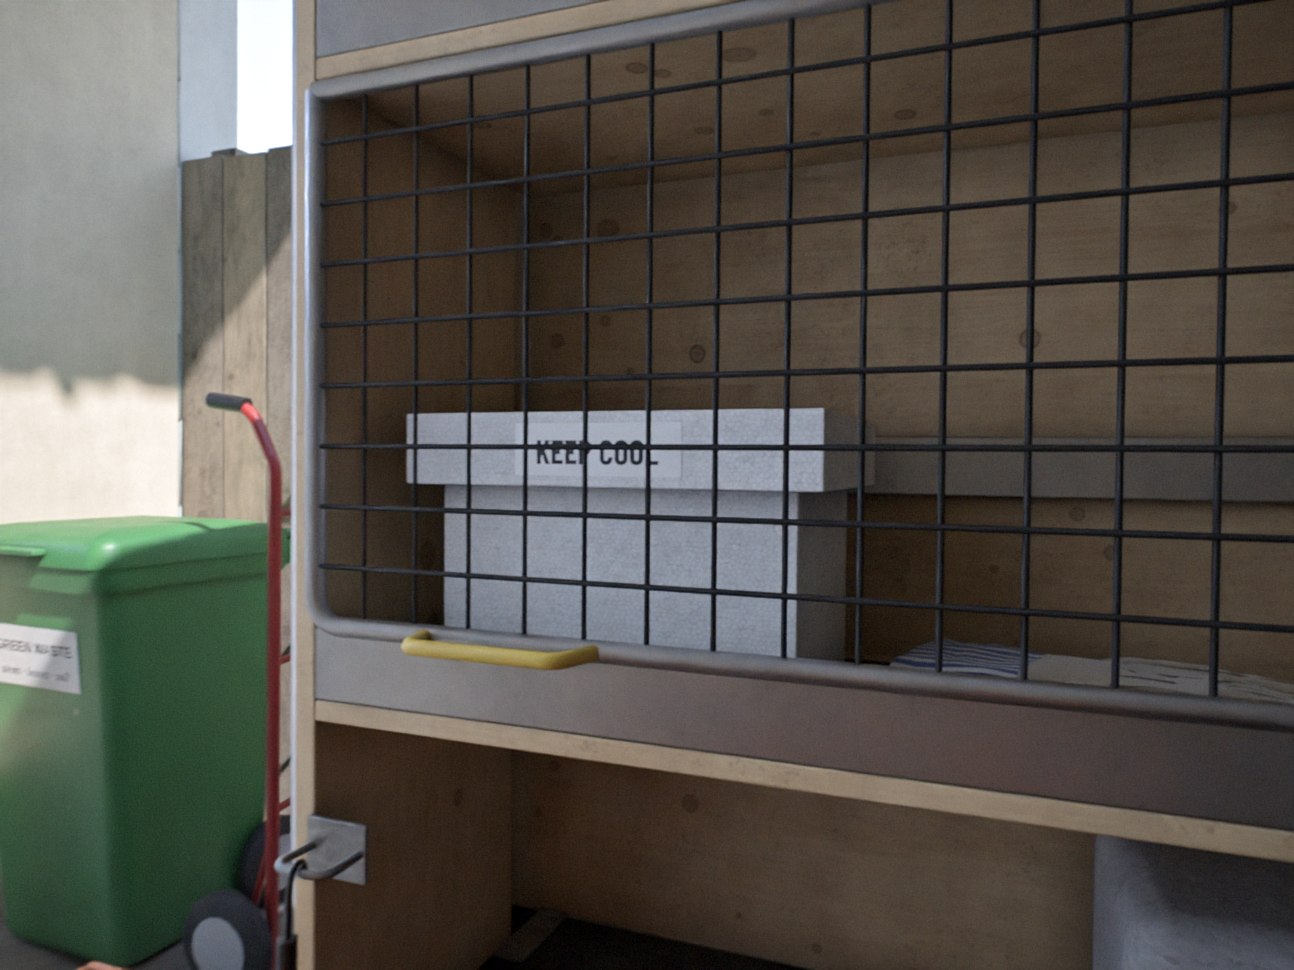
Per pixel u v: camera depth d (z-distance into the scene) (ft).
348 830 1.997
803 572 1.887
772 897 2.766
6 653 5.918
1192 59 1.872
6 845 6.115
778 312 2.703
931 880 2.590
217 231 7.668
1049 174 2.386
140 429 7.513
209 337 7.722
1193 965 1.698
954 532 2.551
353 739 2.168
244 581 6.470
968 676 1.474
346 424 2.127
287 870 1.900
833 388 2.671
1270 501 2.231
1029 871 2.492
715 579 1.640
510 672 1.851
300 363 2.042
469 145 1.815
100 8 7.123
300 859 1.908
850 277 2.612
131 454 7.440
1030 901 2.492
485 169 2.623
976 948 2.547
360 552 2.181
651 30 1.650
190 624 6.069
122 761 5.680
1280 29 1.740
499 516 2.098
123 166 7.330
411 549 2.367
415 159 1.865
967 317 2.509
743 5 1.585
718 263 1.627
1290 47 1.814
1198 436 2.325
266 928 5.526
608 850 2.970
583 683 1.789
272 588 5.605
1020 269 2.443
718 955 2.793
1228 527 2.303
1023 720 1.489
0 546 5.700
